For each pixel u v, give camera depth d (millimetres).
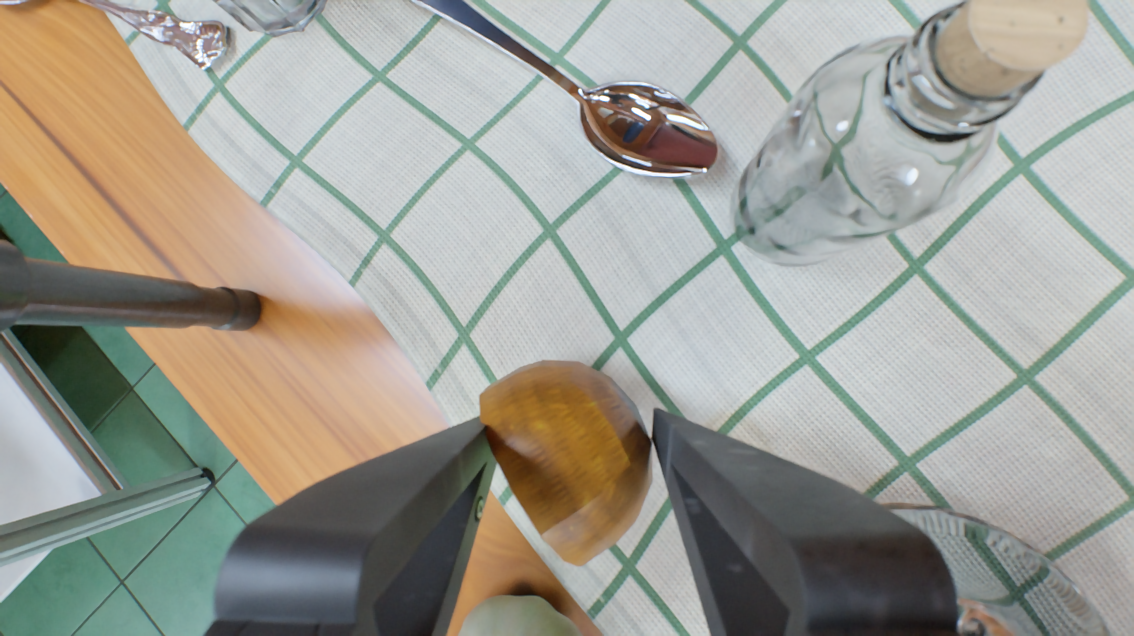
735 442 108
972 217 161
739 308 168
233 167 193
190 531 1148
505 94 183
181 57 200
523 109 182
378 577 70
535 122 181
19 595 1186
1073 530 151
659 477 167
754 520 77
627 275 173
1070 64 161
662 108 170
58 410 992
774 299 167
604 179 177
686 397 168
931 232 162
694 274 170
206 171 196
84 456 954
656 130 172
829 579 64
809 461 162
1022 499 154
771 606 96
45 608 1176
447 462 98
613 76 179
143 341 194
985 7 69
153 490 1019
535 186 179
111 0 205
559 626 145
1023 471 154
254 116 194
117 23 204
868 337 162
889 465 159
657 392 169
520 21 185
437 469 94
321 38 194
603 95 174
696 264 171
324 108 191
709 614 100
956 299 160
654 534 166
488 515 173
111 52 206
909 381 160
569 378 130
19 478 944
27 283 112
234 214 193
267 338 188
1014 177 161
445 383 177
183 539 1148
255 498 1135
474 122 184
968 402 157
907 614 63
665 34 178
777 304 166
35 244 1253
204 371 190
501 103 183
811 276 166
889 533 68
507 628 148
